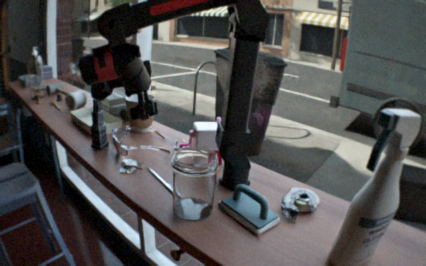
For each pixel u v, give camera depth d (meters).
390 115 0.278
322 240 0.448
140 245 1.442
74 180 2.060
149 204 0.534
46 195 2.112
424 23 2.752
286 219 0.510
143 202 0.538
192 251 0.440
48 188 2.214
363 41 3.509
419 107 3.119
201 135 0.669
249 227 0.476
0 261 1.085
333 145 3.616
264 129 3.003
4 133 2.969
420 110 3.109
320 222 0.499
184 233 0.462
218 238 0.455
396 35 3.119
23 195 0.974
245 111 0.536
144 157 0.722
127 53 0.479
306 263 0.397
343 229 0.370
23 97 1.215
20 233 1.616
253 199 0.494
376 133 3.705
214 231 0.472
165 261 1.396
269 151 3.321
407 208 1.947
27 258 1.419
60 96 1.170
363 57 3.580
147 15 0.447
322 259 0.403
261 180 0.649
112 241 1.719
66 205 2.034
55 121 0.924
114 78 0.493
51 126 0.876
